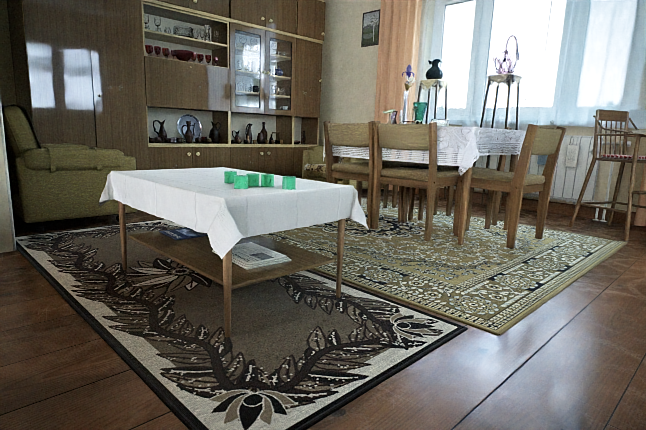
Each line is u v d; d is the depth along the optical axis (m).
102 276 1.949
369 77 5.502
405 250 2.567
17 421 0.992
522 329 1.563
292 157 5.391
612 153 3.670
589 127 3.823
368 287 1.923
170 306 1.646
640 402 1.146
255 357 1.296
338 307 1.690
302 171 5.193
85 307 1.611
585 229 3.395
